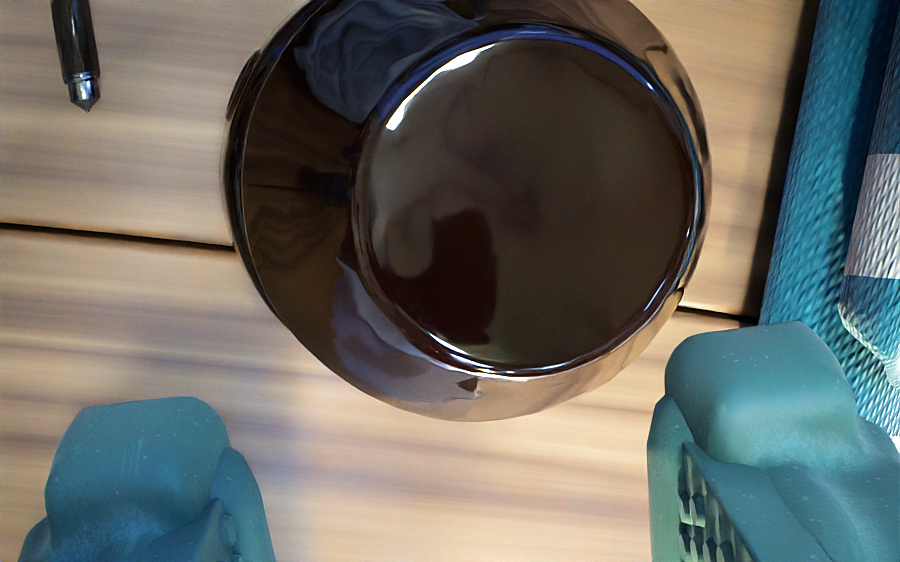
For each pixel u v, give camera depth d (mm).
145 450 105
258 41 258
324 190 181
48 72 250
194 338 279
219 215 270
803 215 283
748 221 297
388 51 176
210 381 283
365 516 303
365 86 176
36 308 268
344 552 305
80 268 267
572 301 188
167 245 272
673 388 113
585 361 193
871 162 265
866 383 295
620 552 321
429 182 177
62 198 261
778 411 105
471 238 181
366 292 182
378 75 175
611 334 191
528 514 312
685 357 112
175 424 108
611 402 306
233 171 232
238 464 114
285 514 298
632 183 183
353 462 297
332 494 299
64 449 107
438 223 179
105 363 276
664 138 181
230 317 279
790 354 108
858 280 269
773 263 289
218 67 258
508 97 175
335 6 191
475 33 171
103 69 253
